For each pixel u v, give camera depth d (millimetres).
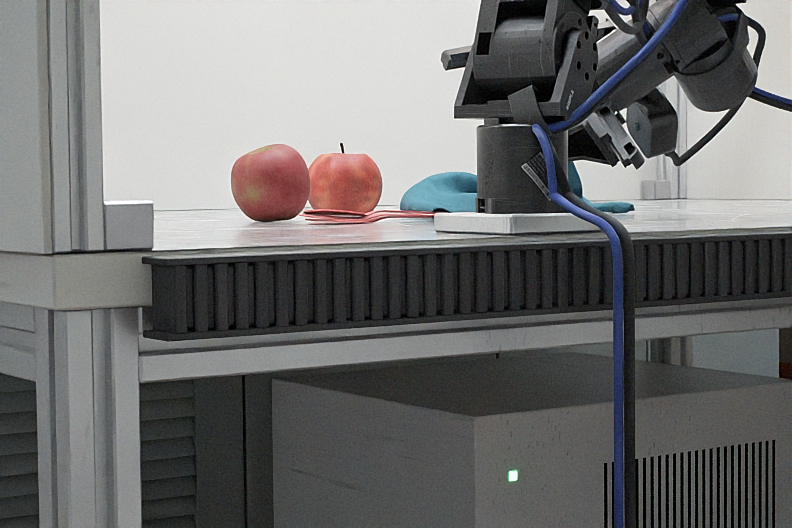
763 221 1303
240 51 2002
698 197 2358
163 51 1945
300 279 929
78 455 902
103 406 920
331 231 1183
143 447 2171
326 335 999
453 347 1039
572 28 1121
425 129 2156
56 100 877
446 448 1561
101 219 894
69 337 897
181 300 889
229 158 1999
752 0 2258
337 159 1550
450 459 1557
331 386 1754
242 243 991
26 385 2076
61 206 881
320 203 1554
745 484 1719
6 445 2068
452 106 2179
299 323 930
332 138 2078
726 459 1702
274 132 2032
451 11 2172
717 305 1179
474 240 1033
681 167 2369
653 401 1644
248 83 2009
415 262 972
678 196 2375
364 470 1680
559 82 1090
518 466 1553
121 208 901
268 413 2260
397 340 1016
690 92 1385
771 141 2240
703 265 1104
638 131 1415
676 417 1662
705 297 1102
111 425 916
